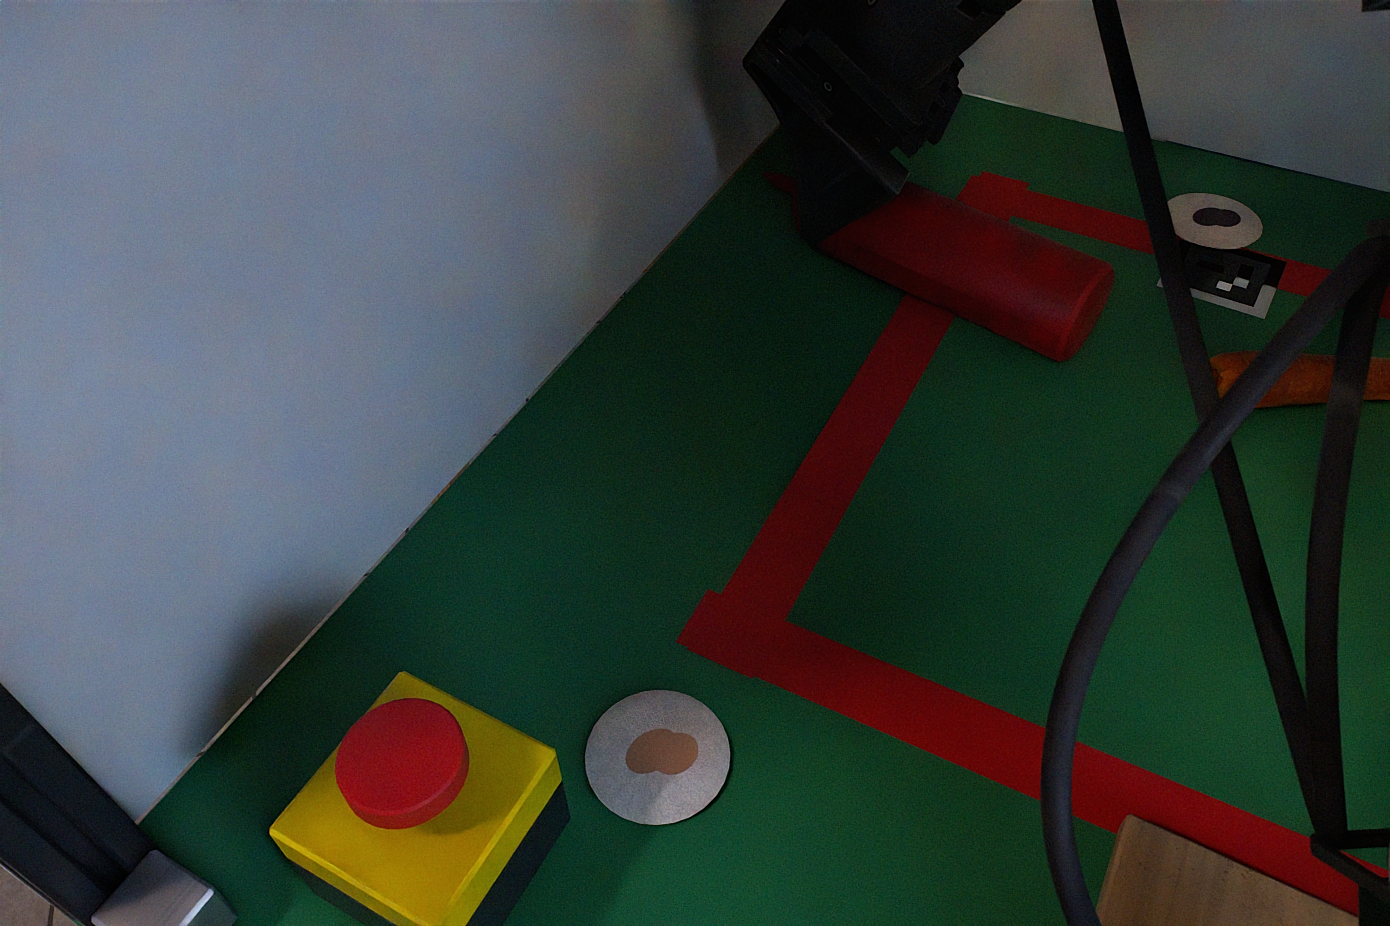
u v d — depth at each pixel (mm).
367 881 336
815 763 418
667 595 472
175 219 325
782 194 675
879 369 567
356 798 327
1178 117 696
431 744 339
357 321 415
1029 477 515
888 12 497
